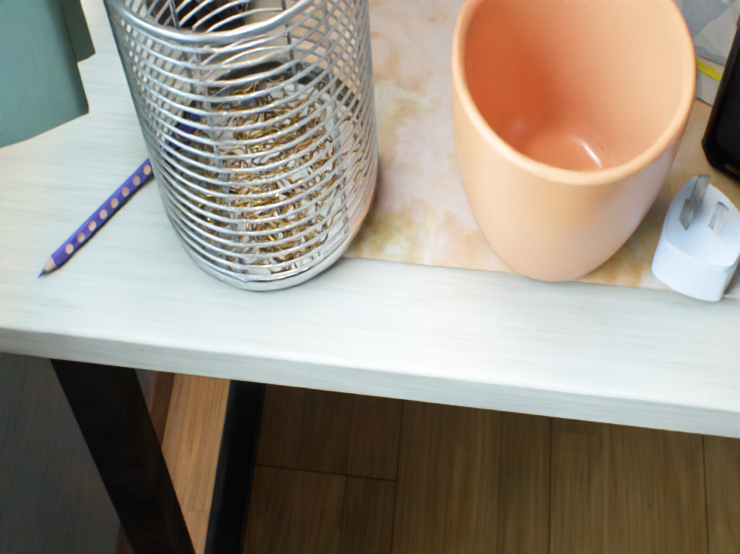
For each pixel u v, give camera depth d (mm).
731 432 578
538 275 579
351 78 628
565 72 607
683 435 1374
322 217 610
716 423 573
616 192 506
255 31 454
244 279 586
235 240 562
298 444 1381
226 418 1298
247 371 594
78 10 531
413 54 661
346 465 1367
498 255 591
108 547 1218
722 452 1363
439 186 620
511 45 591
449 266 598
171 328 587
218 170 519
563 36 593
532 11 581
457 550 1317
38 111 518
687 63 525
